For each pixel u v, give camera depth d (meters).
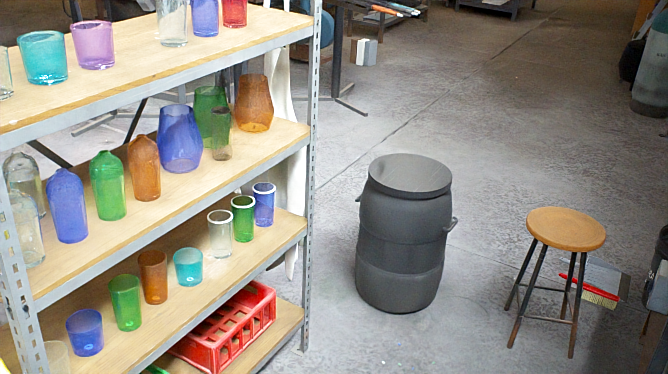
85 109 1.204
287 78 2.089
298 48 5.752
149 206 1.541
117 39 1.548
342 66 5.787
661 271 1.849
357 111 4.770
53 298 1.271
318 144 4.237
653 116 5.002
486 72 5.849
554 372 2.458
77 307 1.733
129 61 1.401
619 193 3.828
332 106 4.875
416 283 2.613
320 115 4.698
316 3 1.811
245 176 1.755
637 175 4.063
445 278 2.968
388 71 5.725
